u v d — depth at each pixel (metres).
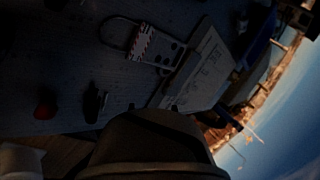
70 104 0.151
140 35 0.143
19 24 0.067
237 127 2.220
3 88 0.081
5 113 0.093
